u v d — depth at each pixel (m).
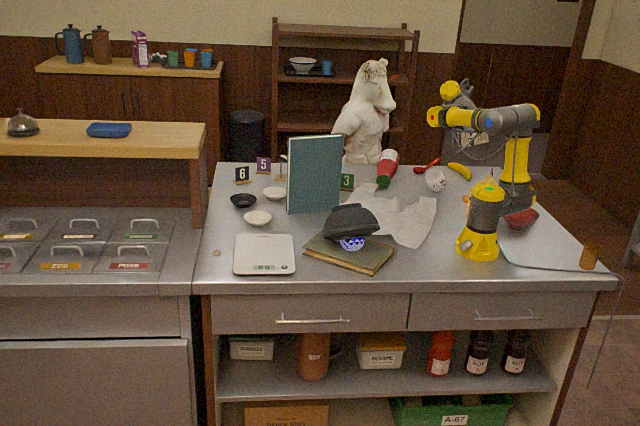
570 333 1.734
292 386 1.742
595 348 2.632
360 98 3.141
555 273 1.580
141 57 3.563
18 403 1.541
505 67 5.513
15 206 1.775
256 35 3.890
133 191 1.796
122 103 3.625
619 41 3.973
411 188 2.090
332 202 1.872
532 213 1.835
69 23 3.738
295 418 1.848
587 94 4.328
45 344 1.479
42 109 3.972
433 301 1.552
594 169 4.262
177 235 1.660
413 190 2.074
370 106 3.152
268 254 1.553
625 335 2.738
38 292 1.404
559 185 4.519
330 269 1.533
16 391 1.522
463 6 3.931
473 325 1.604
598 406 2.289
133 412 1.596
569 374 1.758
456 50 4.065
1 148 1.533
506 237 1.767
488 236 1.602
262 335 1.803
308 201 1.835
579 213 4.037
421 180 2.169
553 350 1.834
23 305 1.440
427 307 1.559
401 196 2.017
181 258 1.542
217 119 3.734
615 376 2.461
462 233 1.660
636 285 3.171
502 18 5.301
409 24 3.959
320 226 1.765
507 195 1.598
